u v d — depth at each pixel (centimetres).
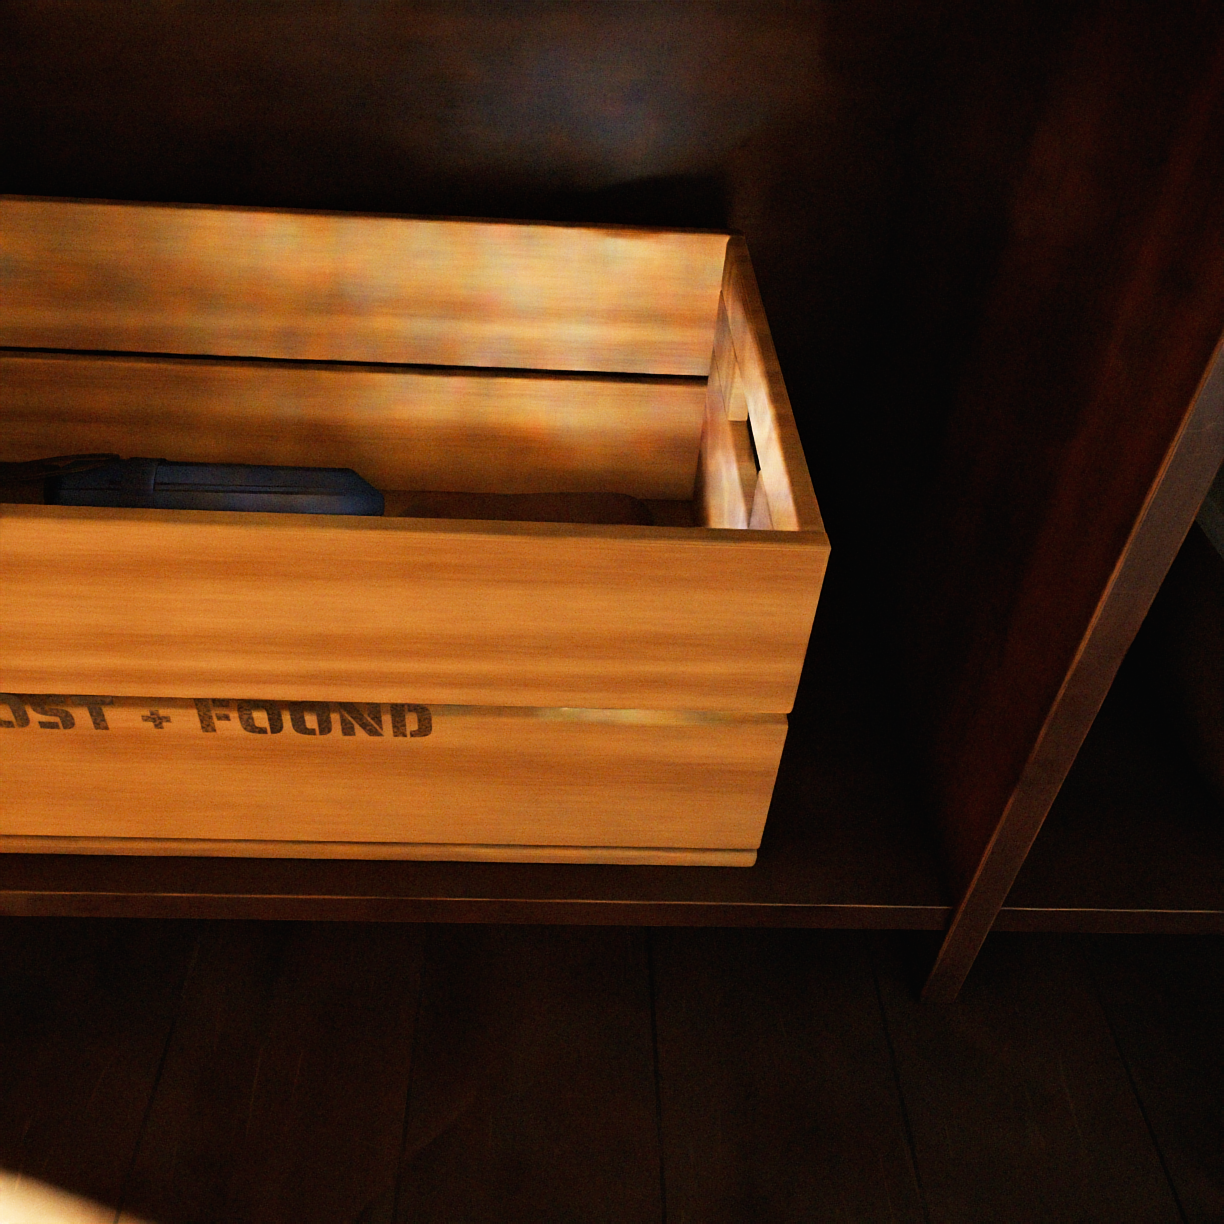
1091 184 42.0
